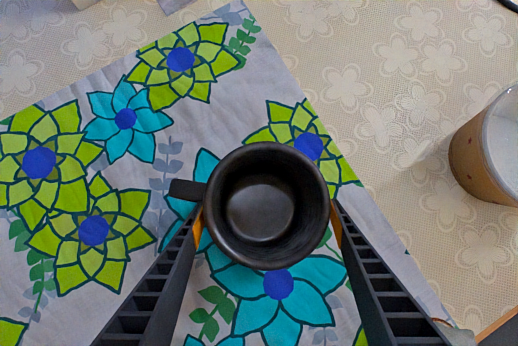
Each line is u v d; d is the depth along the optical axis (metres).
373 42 0.316
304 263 0.272
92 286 0.265
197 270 0.269
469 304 0.269
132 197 0.280
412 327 0.112
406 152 0.294
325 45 0.315
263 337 0.260
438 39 0.319
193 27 0.314
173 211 0.278
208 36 0.313
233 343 0.258
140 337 0.108
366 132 0.297
